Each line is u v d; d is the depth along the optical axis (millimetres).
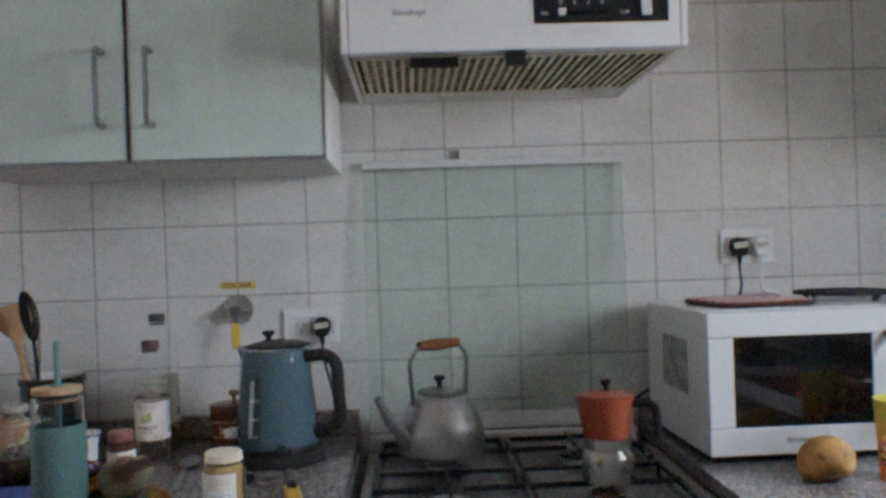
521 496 1433
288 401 1521
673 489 1441
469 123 1805
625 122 1817
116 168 1521
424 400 1569
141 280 1781
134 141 1453
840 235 1833
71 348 1776
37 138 1447
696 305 1593
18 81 1446
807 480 1327
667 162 1820
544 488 1476
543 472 1581
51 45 1448
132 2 1452
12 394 1772
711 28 1824
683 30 1354
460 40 1342
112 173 1606
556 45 1347
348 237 1797
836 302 1554
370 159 1798
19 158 1446
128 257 1781
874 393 1444
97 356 1778
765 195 1828
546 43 1347
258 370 1522
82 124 1449
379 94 1695
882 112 1836
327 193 1795
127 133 1453
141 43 1453
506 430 1744
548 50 1358
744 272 1826
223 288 1787
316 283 1794
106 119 1451
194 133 1456
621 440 1338
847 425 1441
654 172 1819
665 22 1353
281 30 1461
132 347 1781
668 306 1630
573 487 1476
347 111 1796
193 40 1456
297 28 1462
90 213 1778
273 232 1791
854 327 1442
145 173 1626
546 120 1811
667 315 1636
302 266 1793
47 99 1447
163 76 1454
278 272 1791
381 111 1799
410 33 1339
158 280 1783
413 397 1571
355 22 1336
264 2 1460
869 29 1835
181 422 1762
